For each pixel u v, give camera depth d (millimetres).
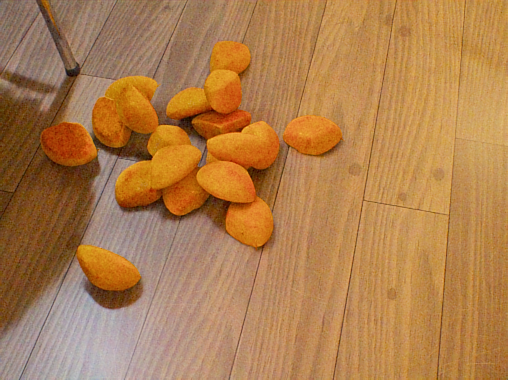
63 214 1388
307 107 1566
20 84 1599
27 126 1524
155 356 1214
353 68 1641
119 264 1243
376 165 1470
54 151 1427
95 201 1408
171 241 1353
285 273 1314
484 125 1540
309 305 1275
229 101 1440
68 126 1442
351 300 1282
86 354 1215
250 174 1452
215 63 1591
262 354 1218
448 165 1472
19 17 1736
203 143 1501
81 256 1246
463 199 1420
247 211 1332
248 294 1287
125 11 1754
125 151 1485
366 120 1545
